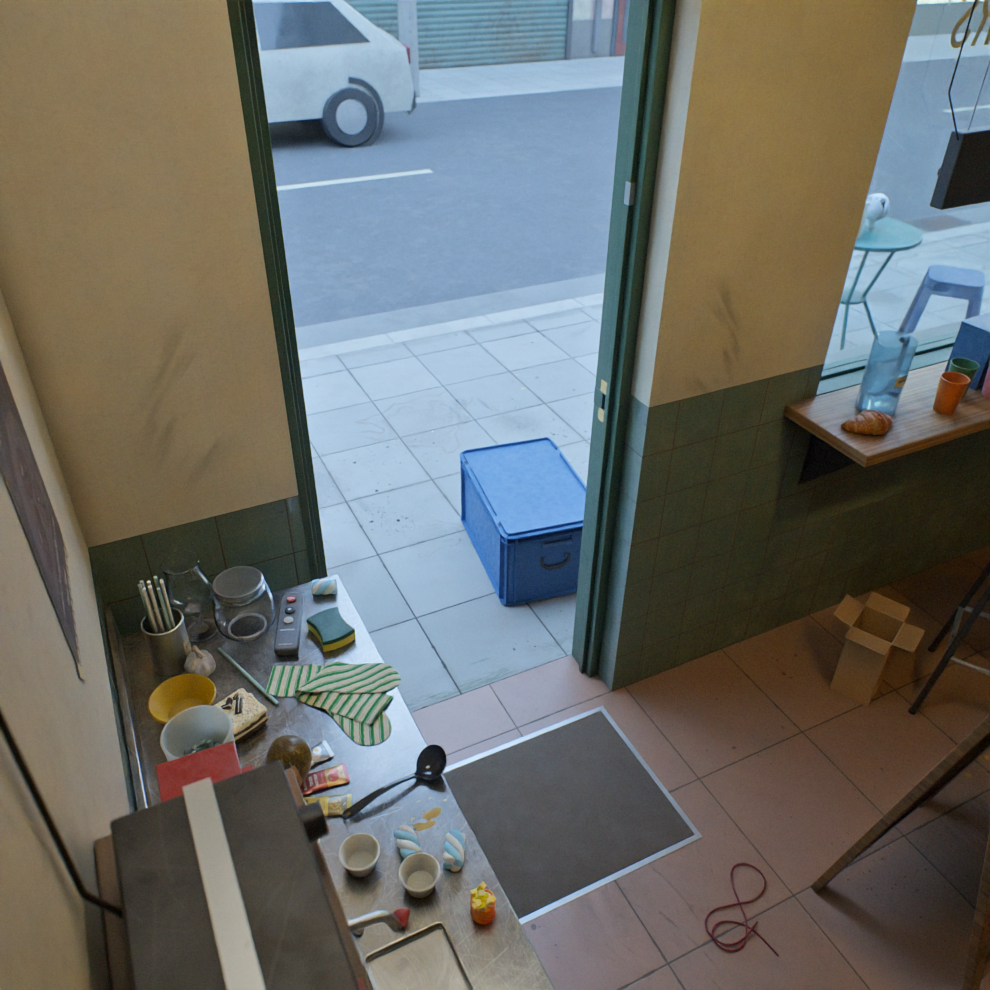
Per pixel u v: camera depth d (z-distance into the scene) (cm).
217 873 71.1
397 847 133.0
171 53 132.1
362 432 412.7
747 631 296.8
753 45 176.8
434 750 145.4
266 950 66.2
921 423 232.9
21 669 71.5
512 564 301.6
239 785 78.5
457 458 394.1
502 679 282.6
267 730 151.5
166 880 70.8
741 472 249.1
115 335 150.5
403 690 278.3
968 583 324.5
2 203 132.6
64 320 145.5
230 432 170.1
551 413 429.4
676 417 224.8
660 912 217.9
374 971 117.2
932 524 315.2
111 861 80.8
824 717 270.5
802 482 263.7
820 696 277.6
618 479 239.1
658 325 205.7
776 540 275.5
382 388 449.9
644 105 184.6
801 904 219.9
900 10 188.6
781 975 205.3
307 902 69.4
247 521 182.8
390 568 329.0
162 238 145.6
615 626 264.8
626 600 256.7
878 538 303.2
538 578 309.3
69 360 149.2
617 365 220.1
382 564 330.9
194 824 74.8
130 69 130.8
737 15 171.6
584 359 480.3
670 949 210.2
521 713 270.8
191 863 72.1
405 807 138.9
